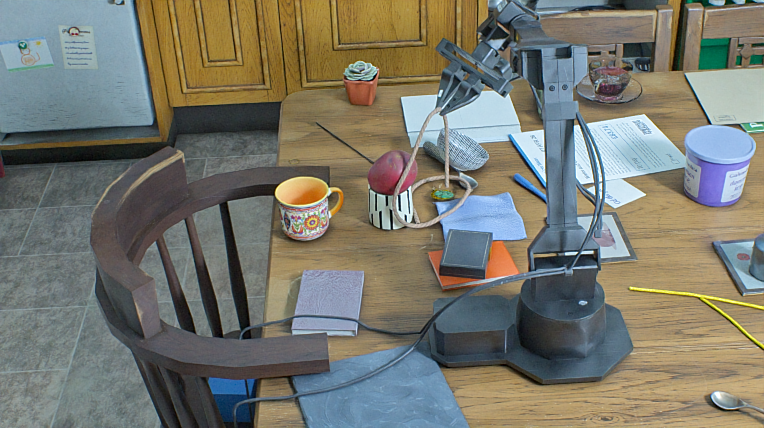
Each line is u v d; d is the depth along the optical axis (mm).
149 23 3303
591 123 2142
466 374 1548
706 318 1631
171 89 3525
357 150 2091
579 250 1484
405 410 1484
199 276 1970
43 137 3505
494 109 2199
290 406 1507
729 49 2360
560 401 1495
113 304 1618
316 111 2230
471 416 1477
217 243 3138
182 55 3456
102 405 2589
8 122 3419
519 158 2042
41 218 3284
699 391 1500
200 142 3639
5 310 2912
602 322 1545
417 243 1823
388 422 1466
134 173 1790
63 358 2738
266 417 1491
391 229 1861
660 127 2121
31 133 3531
